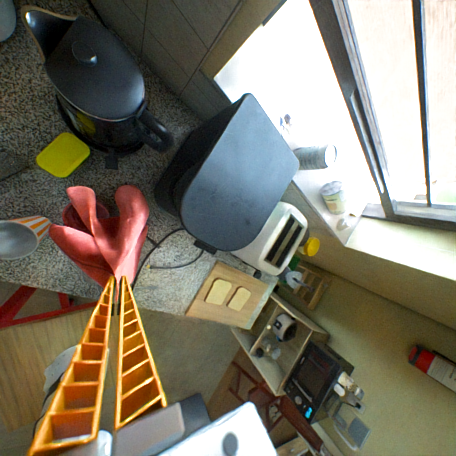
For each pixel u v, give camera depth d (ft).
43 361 1.980
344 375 4.166
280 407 7.440
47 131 1.242
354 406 4.322
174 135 1.662
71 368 0.274
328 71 21.091
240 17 0.801
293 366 4.718
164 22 1.008
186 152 1.537
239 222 1.093
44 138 1.243
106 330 0.340
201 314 2.333
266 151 1.059
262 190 1.121
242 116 0.923
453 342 3.921
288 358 6.000
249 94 0.912
